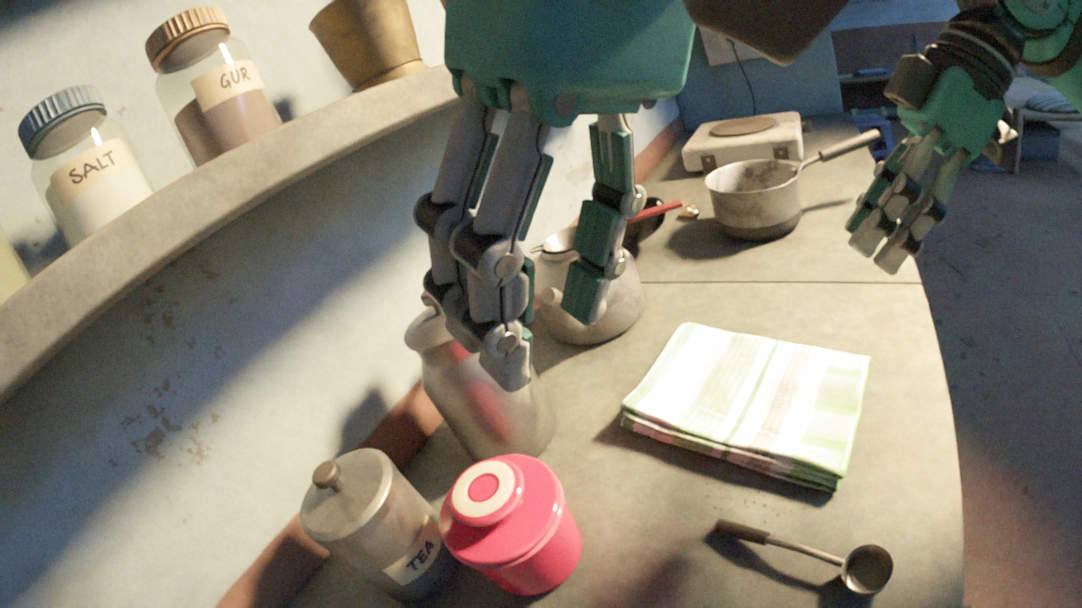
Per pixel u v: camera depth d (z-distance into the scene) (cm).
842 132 89.8
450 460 48.8
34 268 19.9
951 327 115.9
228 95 20.7
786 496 29.7
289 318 39.5
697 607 25.5
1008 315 103.5
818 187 70.2
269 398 37.6
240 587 32.9
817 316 44.6
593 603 28.9
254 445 36.1
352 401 45.4
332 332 43.4
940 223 20.3
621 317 55.2
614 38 9.5
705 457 36.5
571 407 49.2
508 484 28.7
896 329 37.3
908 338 35.6
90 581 21.1
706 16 5.5
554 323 57.9
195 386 31.7
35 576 17.1
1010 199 147.6
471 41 10.2
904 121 22.2
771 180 68.0
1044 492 57.7
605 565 31.4
